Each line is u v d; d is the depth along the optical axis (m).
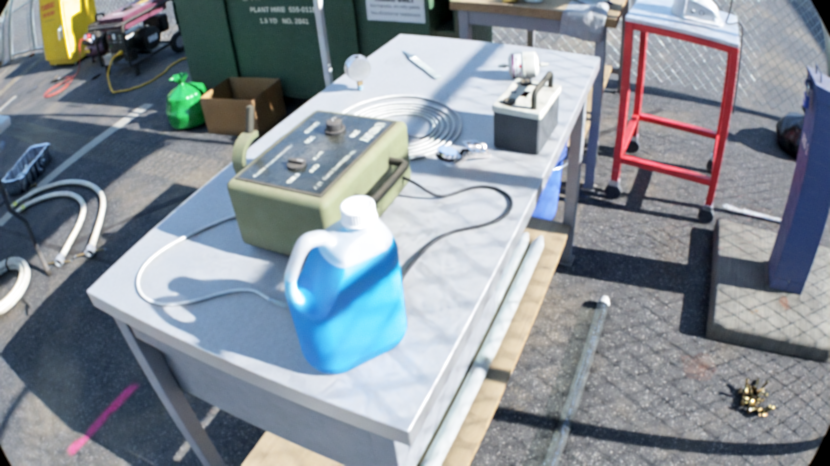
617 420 1.496
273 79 3.071
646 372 1.615
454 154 1.134
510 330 1.584
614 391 1.577
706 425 1.425
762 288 1.728
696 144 2.642
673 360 1.636
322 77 2.989
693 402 1.499
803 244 1.553
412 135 1.256
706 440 1.385
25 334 1.896
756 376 1.523
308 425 0.925
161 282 0.939
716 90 3.155
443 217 1.026
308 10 2.773
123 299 0.910
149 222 2.448
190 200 1.139
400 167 0.969
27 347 1.837
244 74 3.212
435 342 0.798
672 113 2.914
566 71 1.515
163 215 2.482
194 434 1.170
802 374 1.473
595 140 2.236
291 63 3.020
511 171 1.129
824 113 1.274
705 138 2.686
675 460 1.356
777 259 1.666
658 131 2.759
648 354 1.669
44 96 4.187
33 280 2.171
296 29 2.874
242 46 3.094
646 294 1.874
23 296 2.085
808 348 1.498
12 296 2.015
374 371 0.765
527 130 1.144
